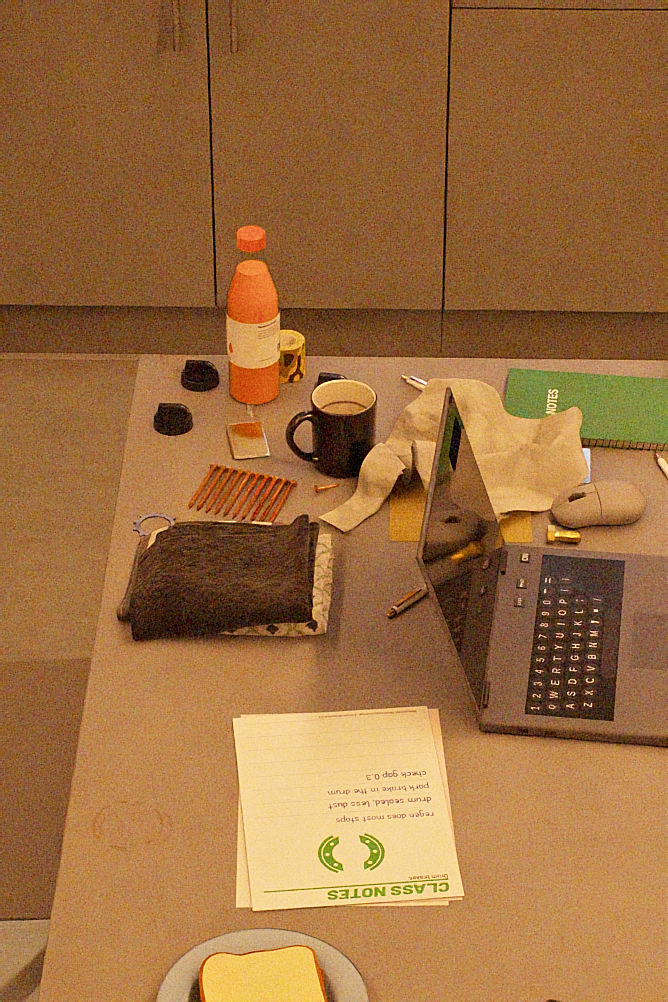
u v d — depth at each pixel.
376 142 4.515
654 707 2.899
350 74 4.442
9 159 4.548
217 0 4.370
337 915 2.665
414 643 3.016
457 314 4.784
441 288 4.678
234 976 2.549
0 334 4.829
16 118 4.503
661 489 3.259
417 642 3.017
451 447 2.972
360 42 4.408
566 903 2.678
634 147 4.510
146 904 2.677
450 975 2.598
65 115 4.498
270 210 4.595
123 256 4.654
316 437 3.260
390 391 3.435
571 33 4.391
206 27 4.405
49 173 4.562
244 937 2.616
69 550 4.385
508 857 2.733
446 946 2.630
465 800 2.803
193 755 2.860
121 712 2.918
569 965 2.609
